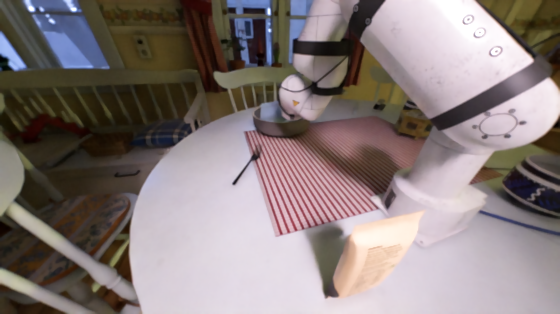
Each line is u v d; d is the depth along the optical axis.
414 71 0.187
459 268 0.292
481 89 0.161
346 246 0.184
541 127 0.157
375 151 0.601
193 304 0.253
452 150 0.267
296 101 0.423
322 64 0.349
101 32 1.220
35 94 1.236
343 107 1.007
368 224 0.159
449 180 0.286
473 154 0.257
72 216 0.726
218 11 1.332
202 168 0.525
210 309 0.248
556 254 0.311
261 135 0.704
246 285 0.273
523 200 0.380
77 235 0.657
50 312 0.838
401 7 0.173
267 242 0.331
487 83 0.158
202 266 0.296
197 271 0.289
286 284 0.274
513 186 0.395
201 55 1.336
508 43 0.149
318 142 0.656
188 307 0.250
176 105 1.583
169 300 0.257
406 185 0.344
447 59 0.167
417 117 0.657
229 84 1.074
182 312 0.245
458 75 0.166
